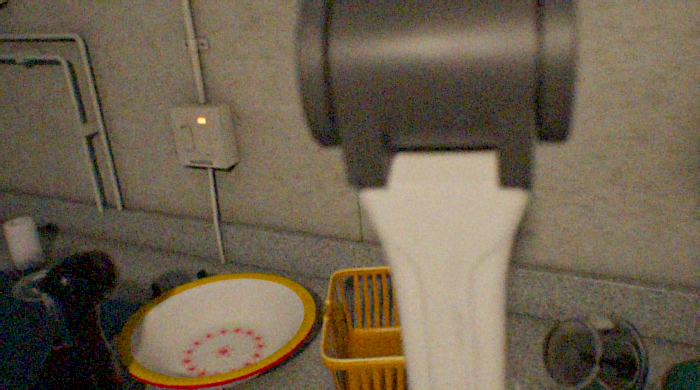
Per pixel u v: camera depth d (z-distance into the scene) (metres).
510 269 0.699
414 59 0.195
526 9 0.187
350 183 0.225
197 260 0.934
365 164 0.219
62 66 0.923
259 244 0.875
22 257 0.948
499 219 0.223
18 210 1.145
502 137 0.201
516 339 0.669
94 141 0.999
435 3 0.196
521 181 0.208
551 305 0.690
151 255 0.968
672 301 0.623
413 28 0.195
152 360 0.656
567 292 0.675
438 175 0.224
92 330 0.540
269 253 0.872
